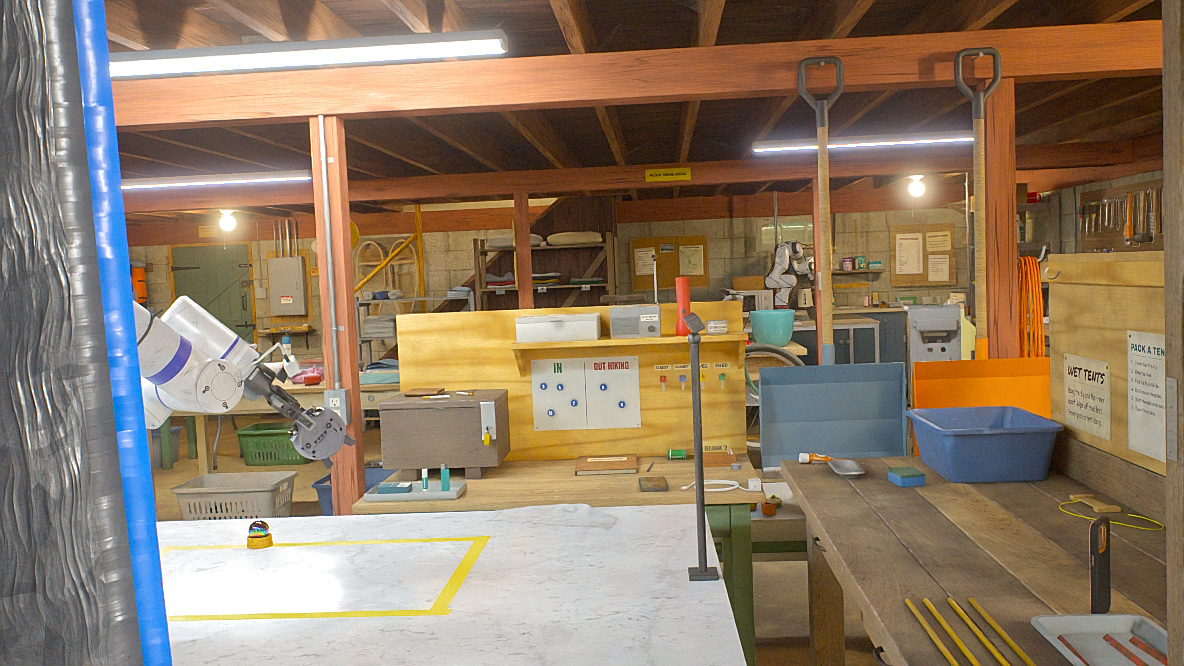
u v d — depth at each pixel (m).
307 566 2.292
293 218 10.512
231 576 2.240
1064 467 2.562
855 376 3.122
